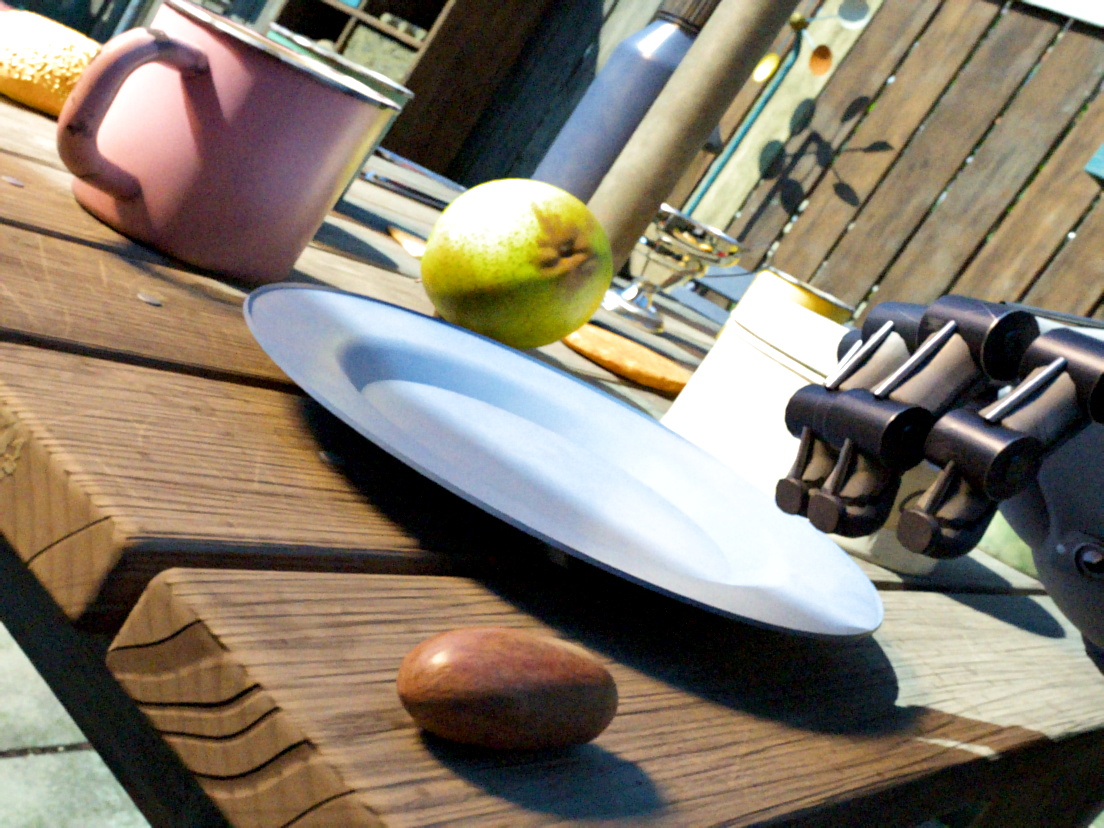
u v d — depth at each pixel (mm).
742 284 1752
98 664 306
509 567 287
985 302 240
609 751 216
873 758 276
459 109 3016
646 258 830
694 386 513
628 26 2937
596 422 408
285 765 177
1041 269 2300
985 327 233
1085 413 223
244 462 261
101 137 397
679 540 352
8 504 227
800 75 2652
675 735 235
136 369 282
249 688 184
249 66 375
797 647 326
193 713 190
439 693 181
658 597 300
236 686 186
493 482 317
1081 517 304
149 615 200
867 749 279
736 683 278
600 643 261
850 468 235
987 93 2409
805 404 254
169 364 304
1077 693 435
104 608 211
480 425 365
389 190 898
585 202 972
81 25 4295
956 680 373
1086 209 2269
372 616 221
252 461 263
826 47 2426
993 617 491
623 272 1155
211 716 187
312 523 247
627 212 716
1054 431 222
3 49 507
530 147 3042
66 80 515
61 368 261
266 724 181
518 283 476
